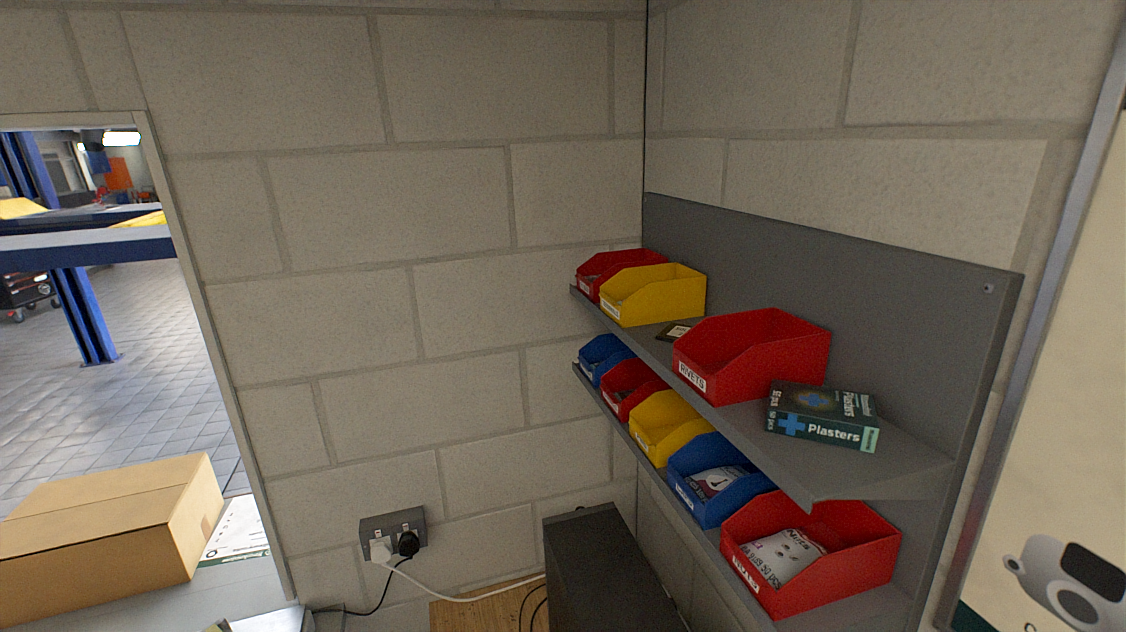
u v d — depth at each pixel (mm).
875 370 569
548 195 1060
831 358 629
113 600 1283
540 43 959
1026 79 413
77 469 3411
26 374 4907
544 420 1245
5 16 741
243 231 921
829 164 617
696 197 914
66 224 4013
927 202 507
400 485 1191
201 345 5434
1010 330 450
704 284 873
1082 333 396
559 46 970
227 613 1234
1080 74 380
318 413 1077
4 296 6233
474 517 1283
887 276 538
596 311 947
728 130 801
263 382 1023
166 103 828
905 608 565
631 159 1086
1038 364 427
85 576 1240
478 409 1183
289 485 1112
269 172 903
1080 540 416
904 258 517
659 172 1035
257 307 971
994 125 442
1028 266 430
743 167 775
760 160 736
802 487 459
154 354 5251
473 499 1263
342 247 979
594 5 963
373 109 916
